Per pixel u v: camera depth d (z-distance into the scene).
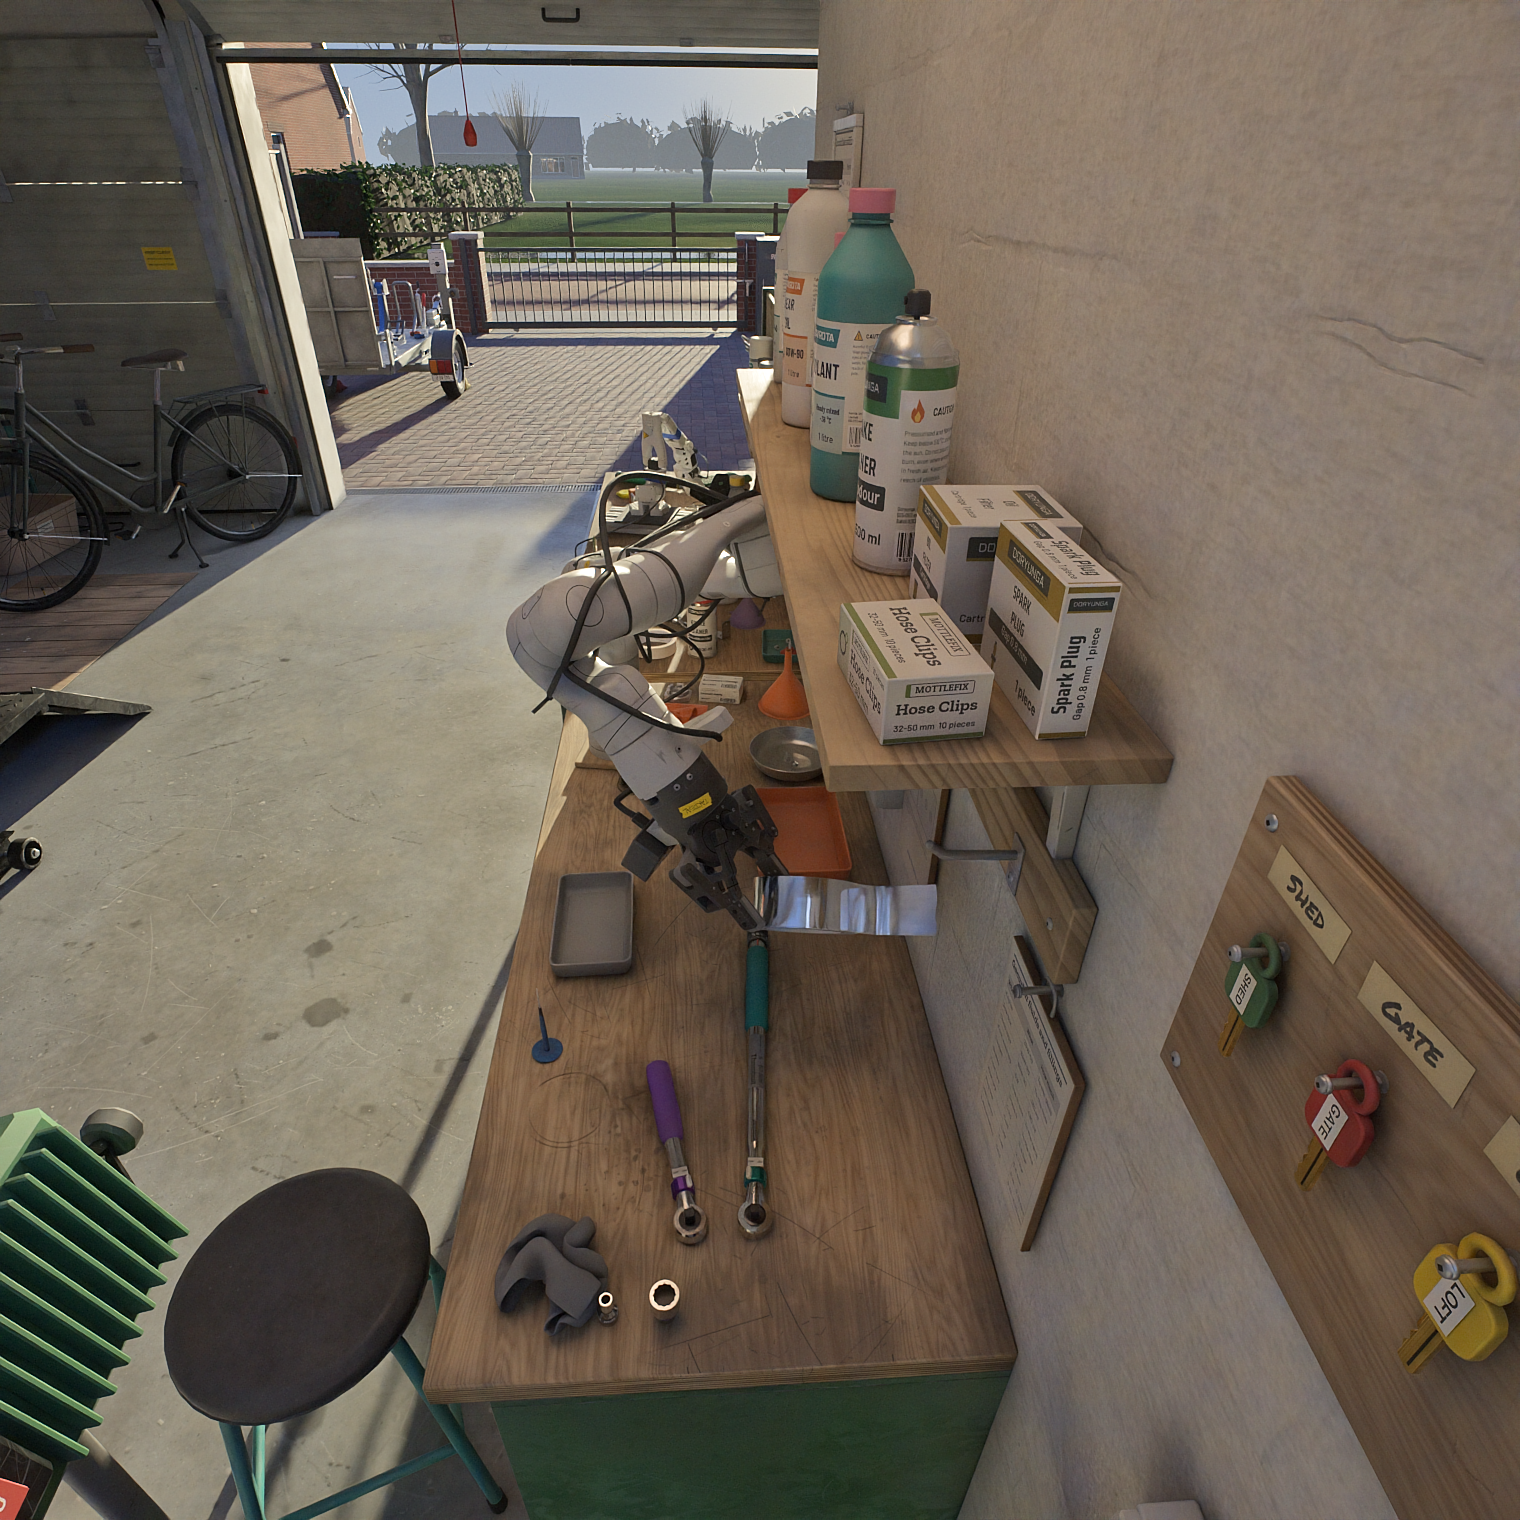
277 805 2.901
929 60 0.938
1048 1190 0.677
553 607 0.768
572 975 1.107
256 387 4.648
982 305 0.793
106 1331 0.483
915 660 0.493
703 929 1.185
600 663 0.859
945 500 0.595
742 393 1.244
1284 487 0.391
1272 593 0.402
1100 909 0.591
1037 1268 0.719
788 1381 0.766
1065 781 0.495
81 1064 2.068
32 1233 0.454
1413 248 0.316
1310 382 0.372
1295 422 0.382
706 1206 0.872
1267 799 0.386
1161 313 0.489
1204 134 0.442
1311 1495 0.389
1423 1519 0.307
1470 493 0.296
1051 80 0.626
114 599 4.233
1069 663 0.477
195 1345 1.098
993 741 0.502
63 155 4.275
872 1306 0.796
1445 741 0.309
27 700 2.684
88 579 4.245
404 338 7.982
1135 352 0.520
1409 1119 0.310
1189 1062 0.455
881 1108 0.964
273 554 4.733
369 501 5.466
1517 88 0.272
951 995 0.960
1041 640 0.487
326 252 6.410
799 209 0.963
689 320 10.881
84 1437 0.500
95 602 4.204
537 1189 0.885
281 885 2.584
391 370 6.915
